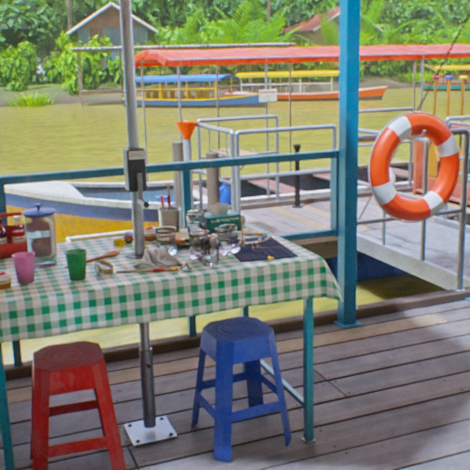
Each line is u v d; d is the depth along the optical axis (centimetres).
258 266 249.9
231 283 245.6
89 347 257.2
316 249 602.3
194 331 372.3
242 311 326.3
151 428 287.4
